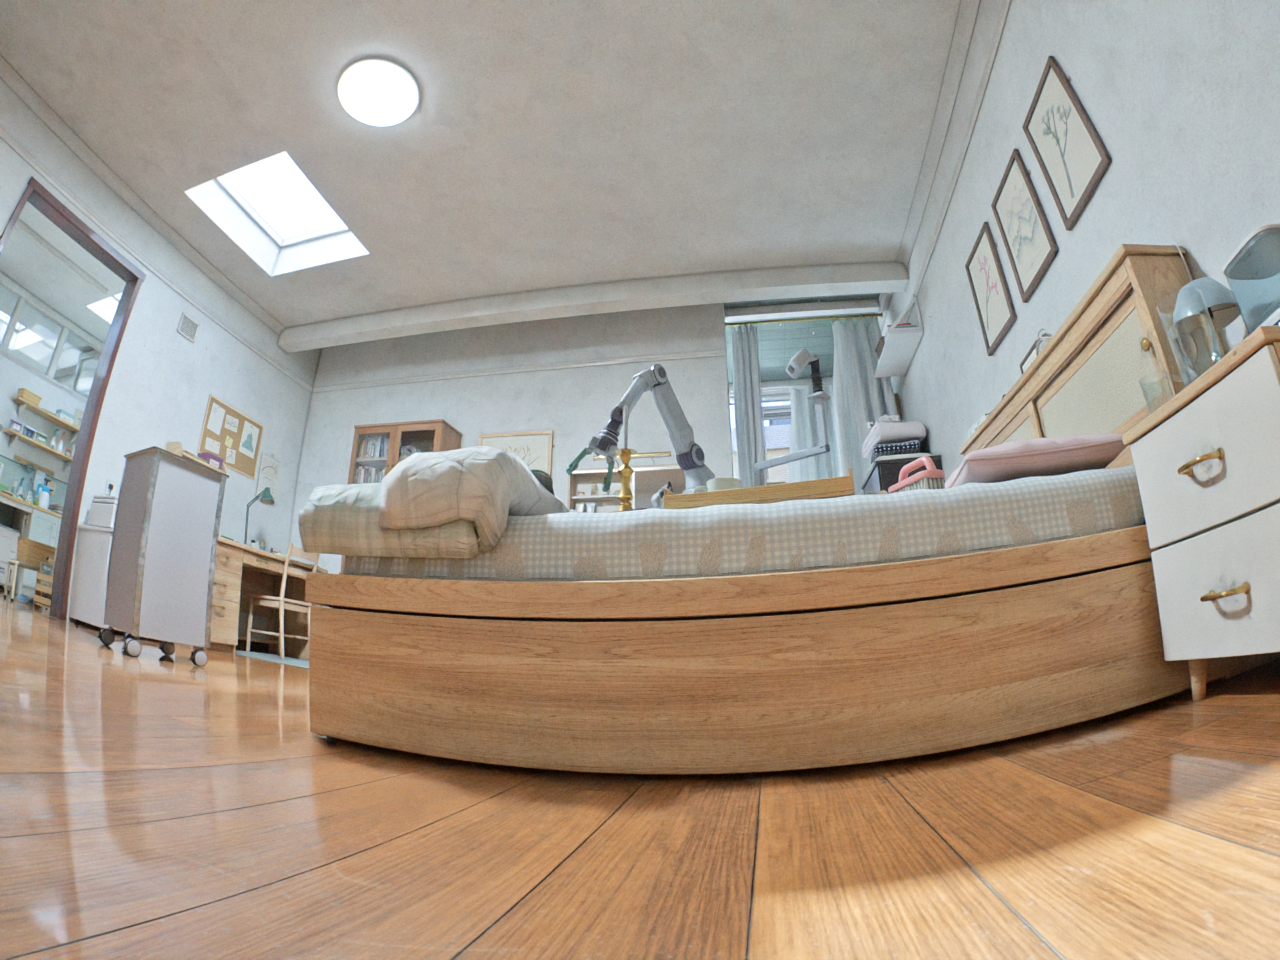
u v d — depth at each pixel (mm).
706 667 1038
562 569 1174
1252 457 708
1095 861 367
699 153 3280
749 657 1040
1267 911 187
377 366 5024
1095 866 357
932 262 3666
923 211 3699
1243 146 982
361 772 796
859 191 3619
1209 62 1013
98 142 2207
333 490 1211
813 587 1080
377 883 382
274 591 4055
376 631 1085
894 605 1056
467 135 2969
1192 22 1023
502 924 351
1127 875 319
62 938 120
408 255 3880
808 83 2832
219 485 2134
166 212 2942
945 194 3247
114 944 143
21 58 1458
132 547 1691
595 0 2304
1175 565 912
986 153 2570
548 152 3172
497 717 1016
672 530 1194
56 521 3189
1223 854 285
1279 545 636
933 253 3623
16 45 1378
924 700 985
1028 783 668
